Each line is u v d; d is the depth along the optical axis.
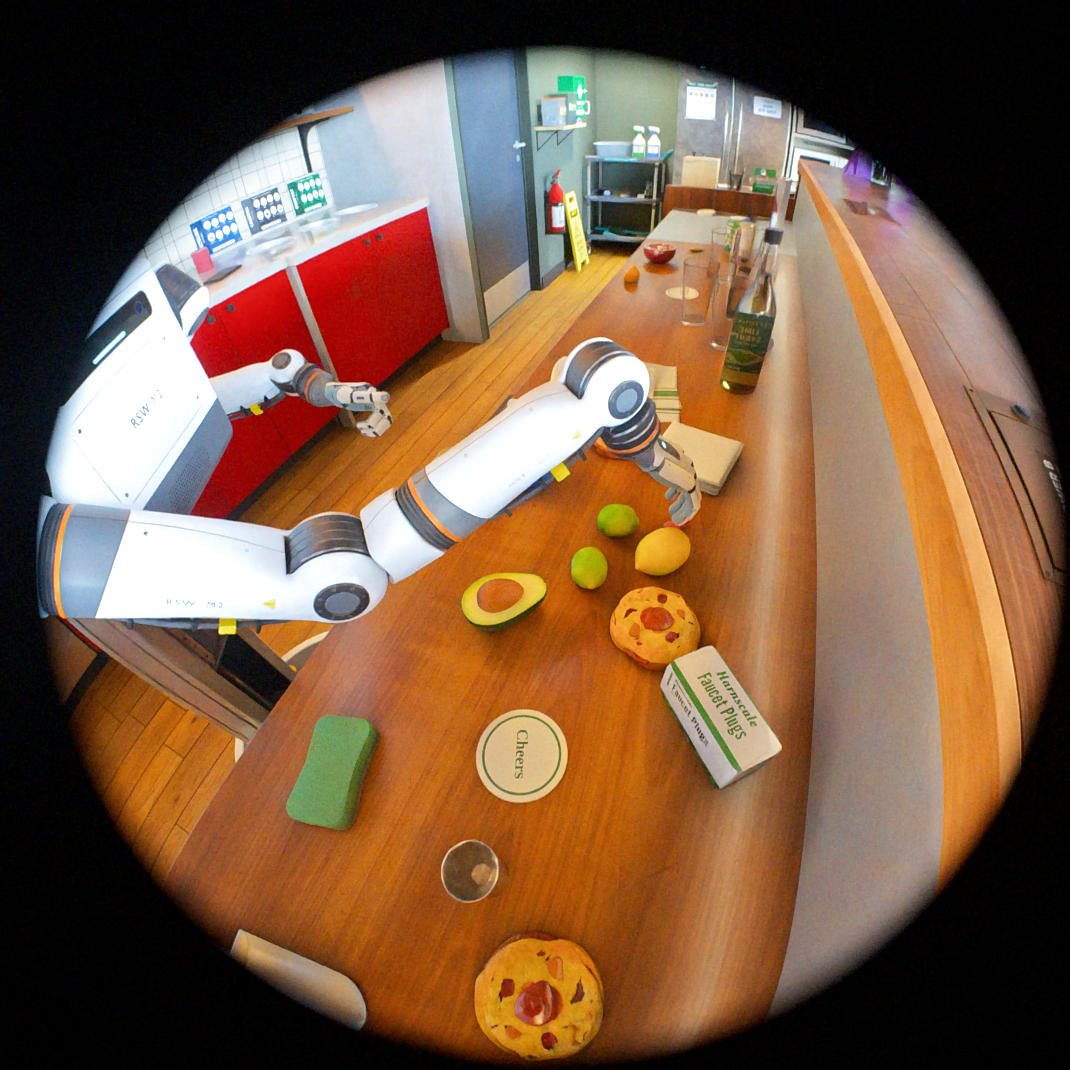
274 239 1.913
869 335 0.491
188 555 0.318
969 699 0.198
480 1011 0.301
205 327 1.444
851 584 0.454
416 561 0.406
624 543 0.632
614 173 3.795
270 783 0.438
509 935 0.350
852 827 0.308
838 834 0.325
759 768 0.430
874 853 0.266
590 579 0.552
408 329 2.468
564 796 0.425
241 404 0.737
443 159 2.065
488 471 0.386
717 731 0.391
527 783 0.432
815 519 0.645
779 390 0.880
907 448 0.342
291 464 2.098
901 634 0.326
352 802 0.410
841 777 0.355
